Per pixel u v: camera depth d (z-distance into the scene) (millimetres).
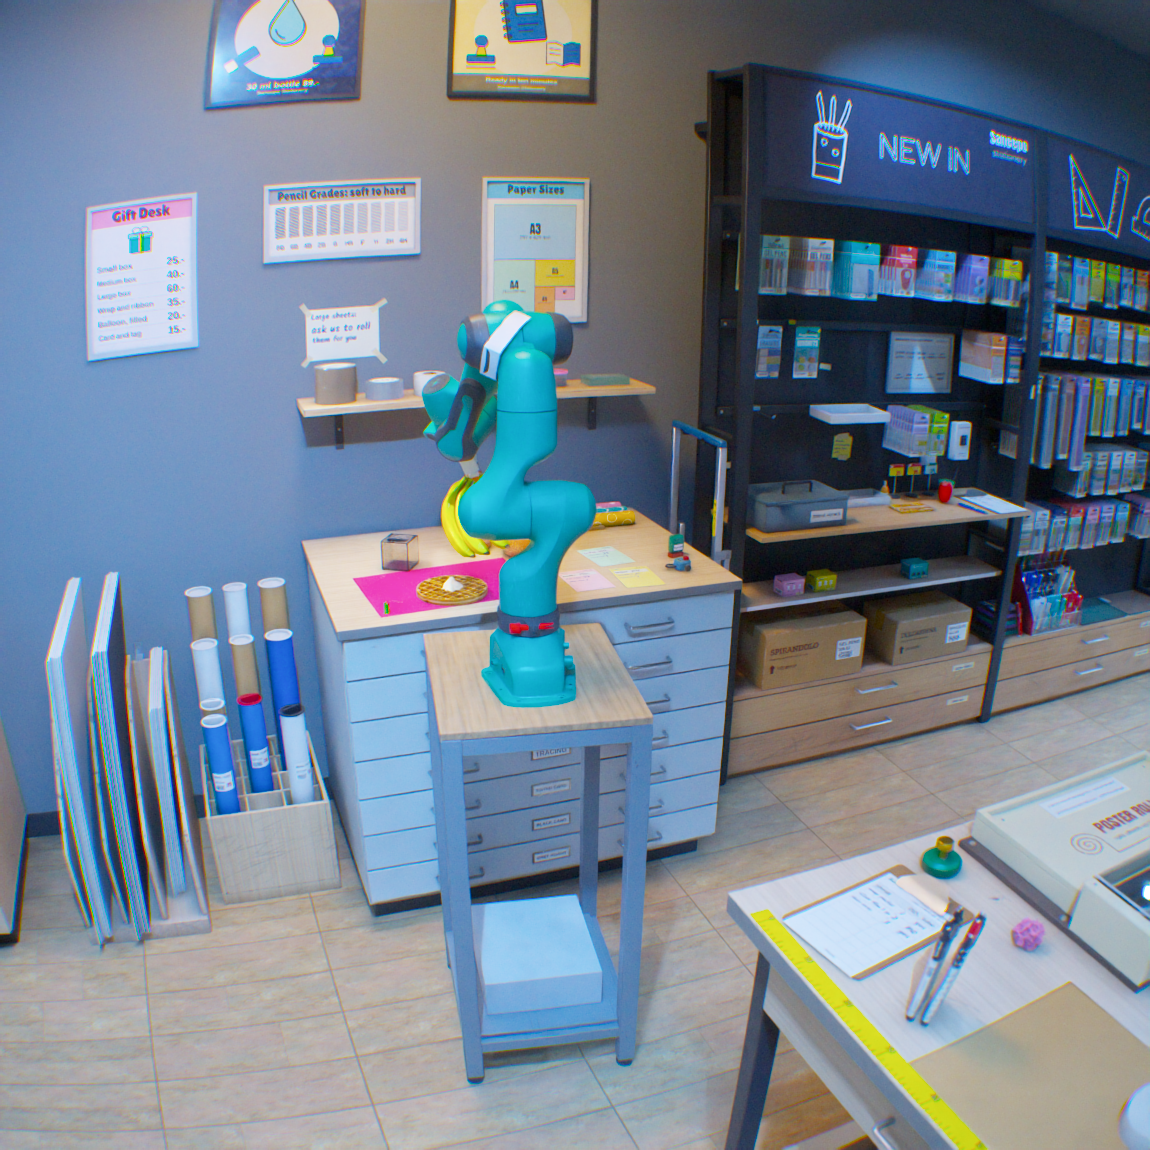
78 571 2702
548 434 1836
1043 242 3153
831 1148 1667
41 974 2288
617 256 2996
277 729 2864
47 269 2365
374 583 2597
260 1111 1980
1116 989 1167
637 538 2983
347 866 2924
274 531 2901
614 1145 1968
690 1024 2342
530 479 3150
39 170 2238
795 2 2870
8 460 2506
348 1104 2039
